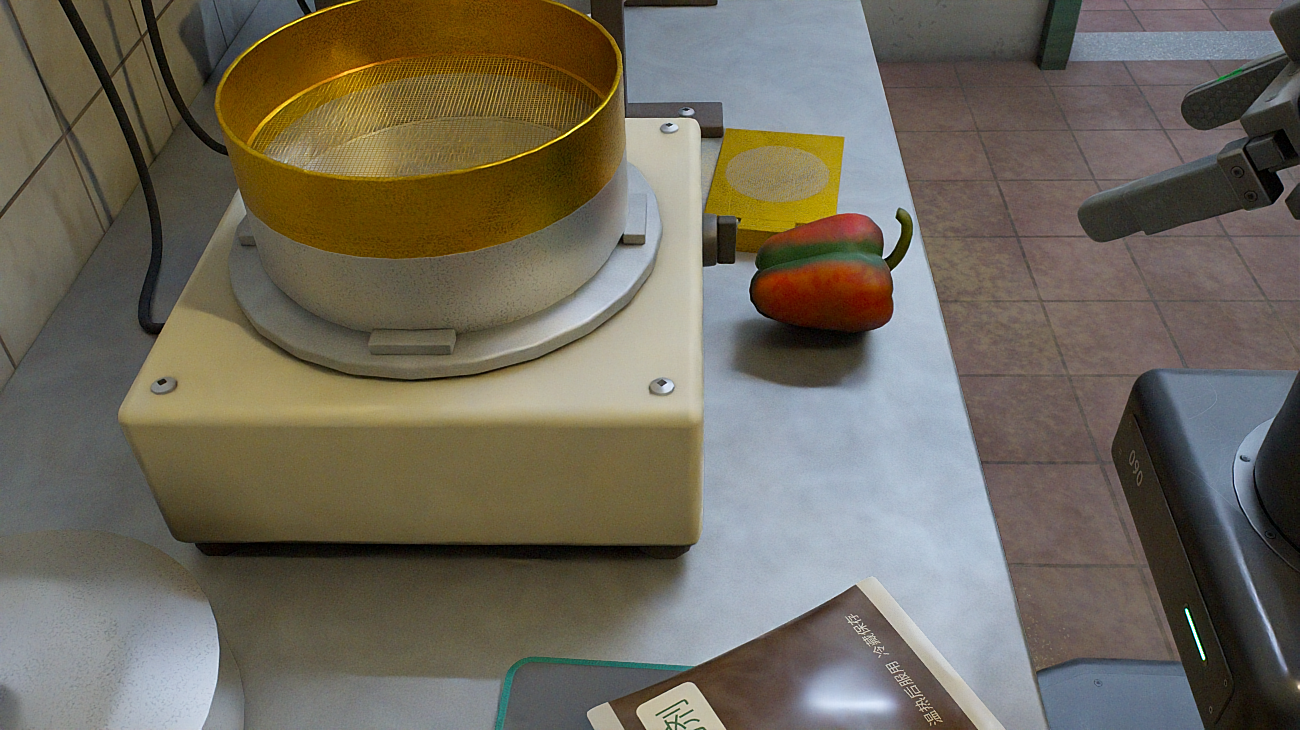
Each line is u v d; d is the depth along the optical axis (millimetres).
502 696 538
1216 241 2176
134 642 496
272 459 552
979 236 2208
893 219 830
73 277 803
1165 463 700
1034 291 2076
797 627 539
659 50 1040
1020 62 2734
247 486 565
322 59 634
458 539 588
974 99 2607
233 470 558
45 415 697
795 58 1022
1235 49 2756
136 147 781
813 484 639
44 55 767
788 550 604
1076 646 1511
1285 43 435
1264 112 416
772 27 1069
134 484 652
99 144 839
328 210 507
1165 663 1207
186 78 983
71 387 715
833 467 648
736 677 516
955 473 642
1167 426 712
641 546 603
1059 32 2639
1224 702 608
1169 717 1155
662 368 550
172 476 562
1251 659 589
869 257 692
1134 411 750
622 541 585
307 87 634
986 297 2067
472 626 573
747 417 680
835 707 502
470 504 569
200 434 541
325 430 537
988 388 1887
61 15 788
